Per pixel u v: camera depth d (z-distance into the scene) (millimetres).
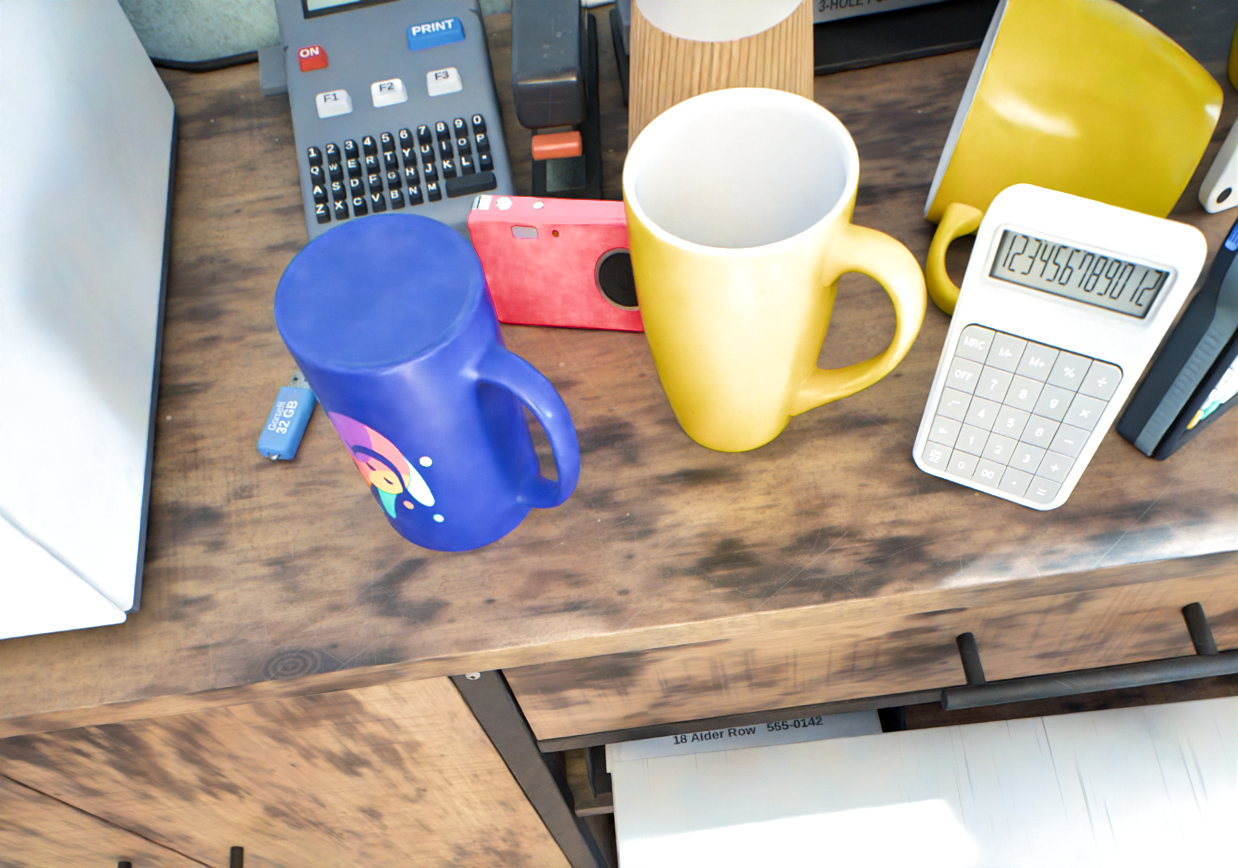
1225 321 306
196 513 396
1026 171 356
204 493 399
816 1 439
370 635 369
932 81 450
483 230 371
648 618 362
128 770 479
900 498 372
